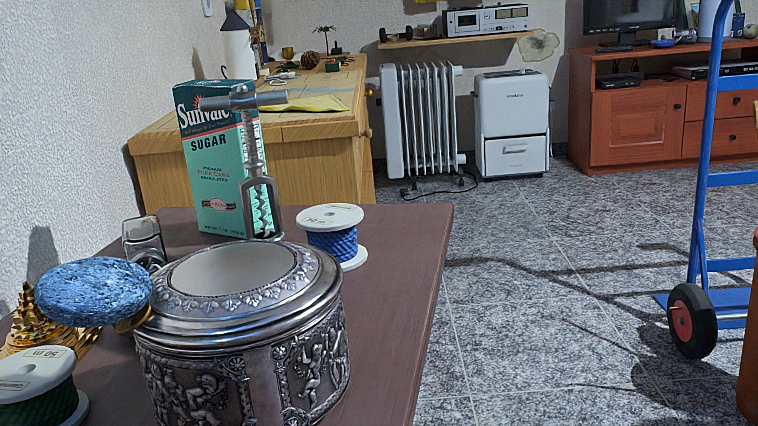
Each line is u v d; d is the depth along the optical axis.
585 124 3.083
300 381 0.368
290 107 1.179
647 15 3.060
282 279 0.375
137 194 1.178
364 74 1.724
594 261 2.226
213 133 0.672
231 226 0.706
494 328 1.865
